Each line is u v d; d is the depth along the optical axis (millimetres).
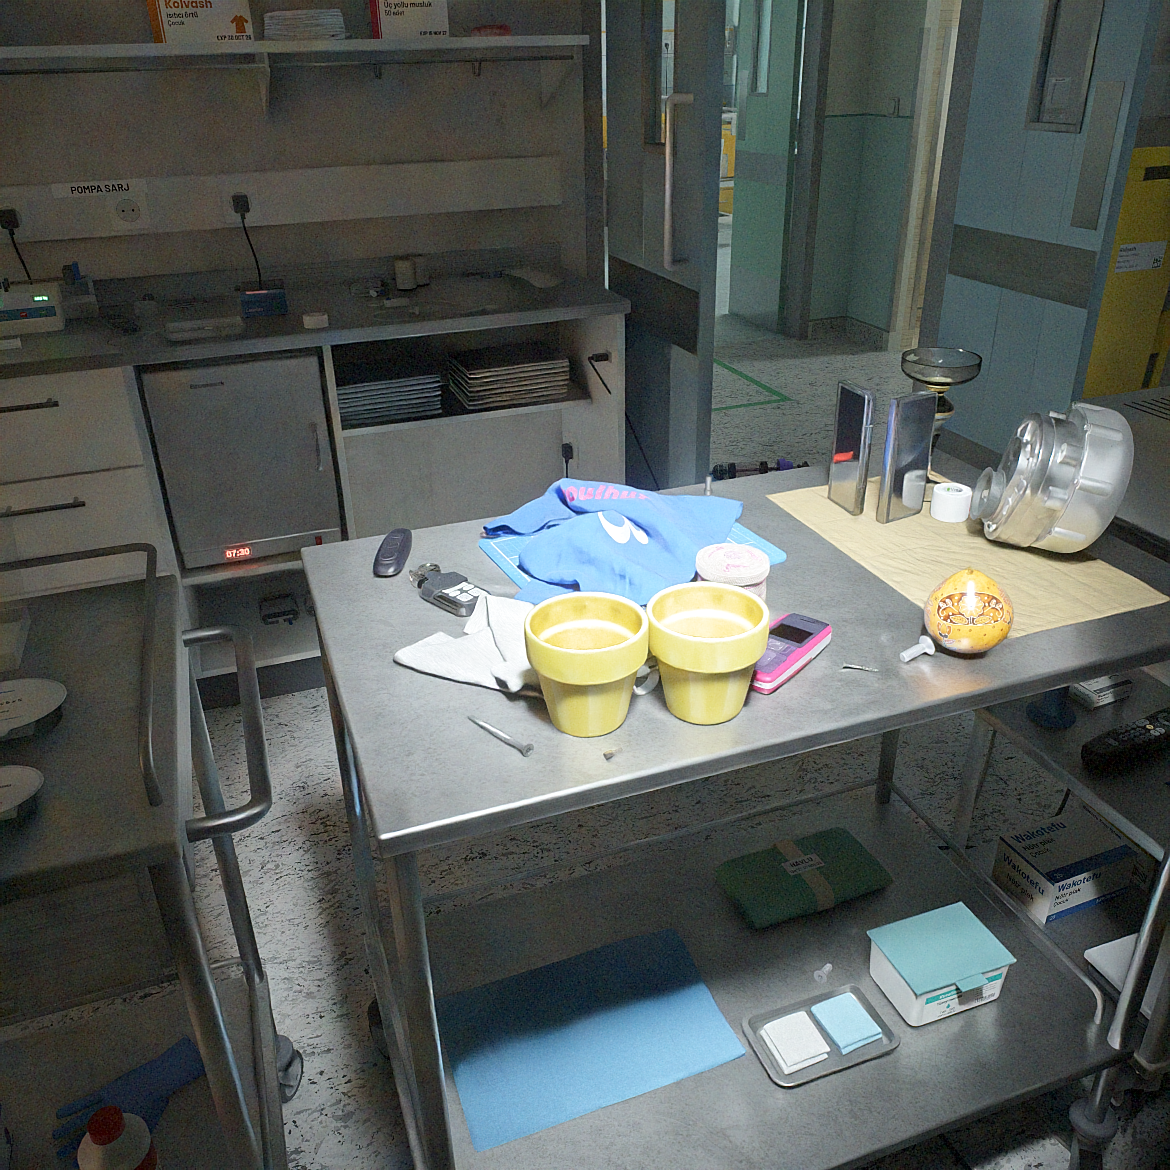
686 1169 1178
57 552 2198
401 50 2459
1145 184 3279
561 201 2695
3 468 2091
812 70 5073
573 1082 1280
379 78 2198
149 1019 1383
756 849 1649
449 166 2564
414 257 2539
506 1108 1250
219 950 1840
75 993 796
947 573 1118
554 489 1313
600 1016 1365
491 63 2538
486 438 2955
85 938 778
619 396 2511
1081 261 2727
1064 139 2711
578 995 1388
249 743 942
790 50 5140
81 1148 1069
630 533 1159
